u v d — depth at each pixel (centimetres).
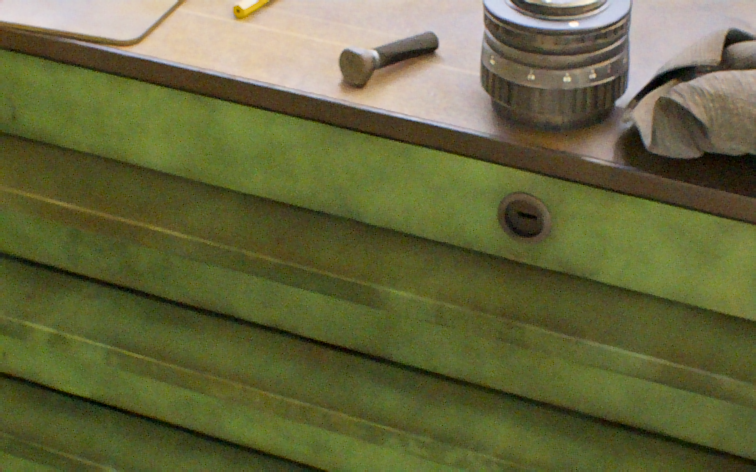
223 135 102.1
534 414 101.4
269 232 102.0
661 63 101.7
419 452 102.7
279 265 101.3
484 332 97.8
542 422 101.1
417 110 97.7
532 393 101.3
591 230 95.3
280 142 100.7
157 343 108.1
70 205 105.5
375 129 98.1
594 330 95.7
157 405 112.5
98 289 110.4
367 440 103.8
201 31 104.6
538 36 93.3
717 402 96.9
